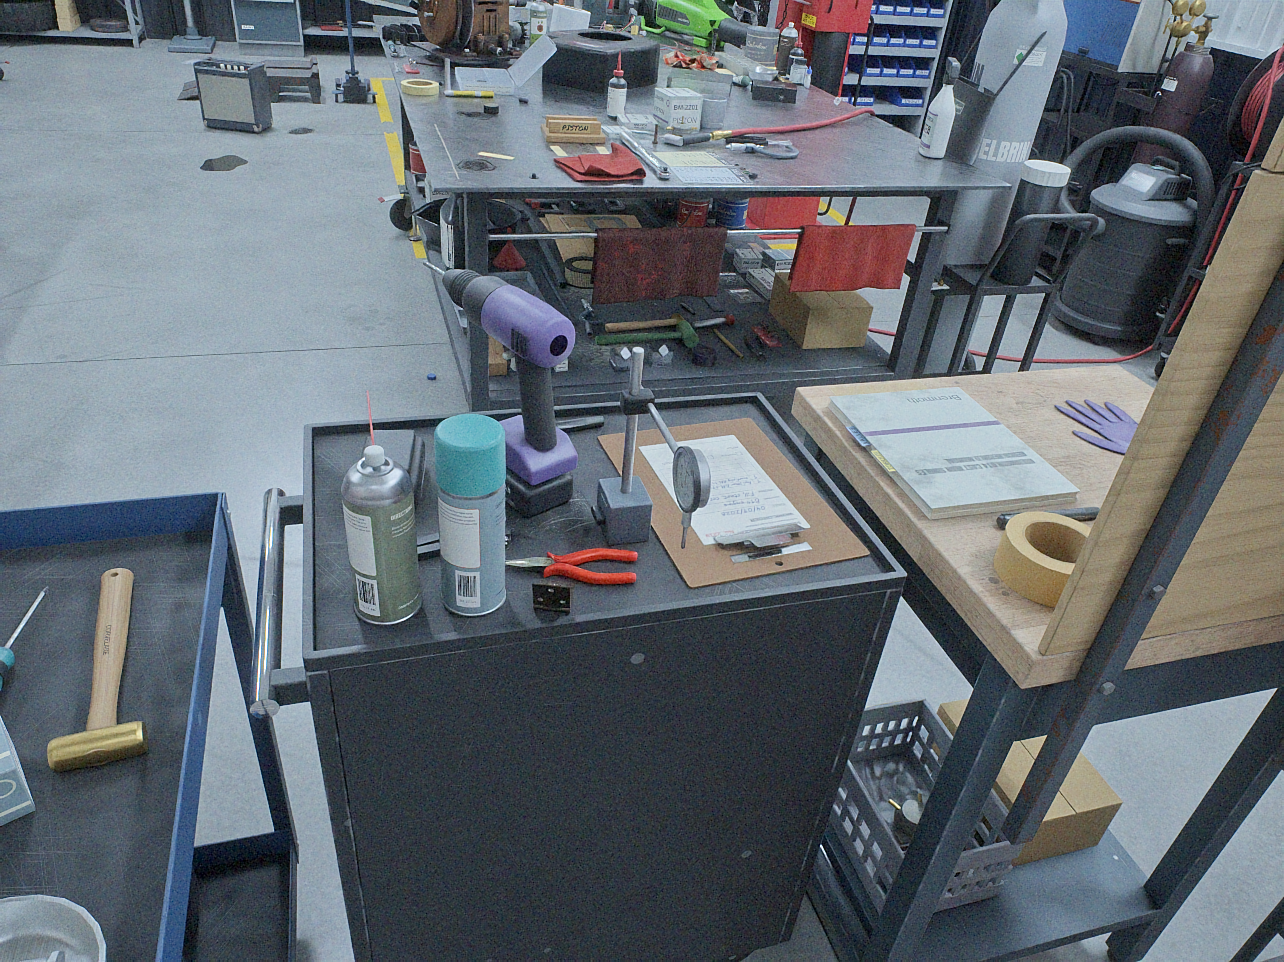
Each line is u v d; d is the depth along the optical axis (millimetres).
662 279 2357
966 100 2671
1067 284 3948
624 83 2657
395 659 872
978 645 1038
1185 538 834
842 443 1254
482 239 2235
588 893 1196
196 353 3177
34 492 2460
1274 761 1286
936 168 2541
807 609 1001
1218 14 3971
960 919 1445
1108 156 4611
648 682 995
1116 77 3925
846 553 1057
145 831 785
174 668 938
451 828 1040
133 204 4338
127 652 951
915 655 2219
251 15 7190
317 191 4718
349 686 875
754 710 1077
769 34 3559
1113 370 1519
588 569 999
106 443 2679
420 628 903
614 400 2606
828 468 1338
